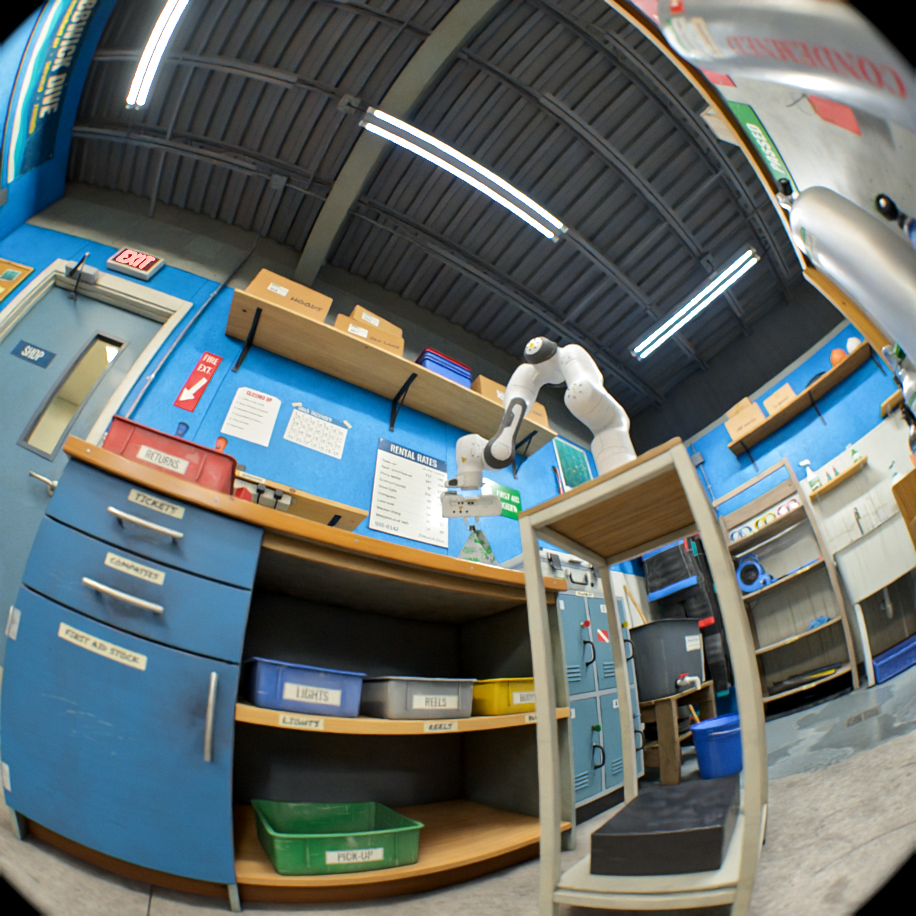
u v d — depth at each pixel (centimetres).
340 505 122.4
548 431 227.9
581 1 87.2
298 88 140.1
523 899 40.7
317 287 221.6
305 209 214.0
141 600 48.4
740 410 246.3
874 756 28.0
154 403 124.1
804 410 206.6
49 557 41.5
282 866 37.0
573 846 64.6
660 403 361.6
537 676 59.6
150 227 162.0
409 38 119.9
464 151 184.0
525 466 243.6
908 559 83.5
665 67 115.5
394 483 176.0
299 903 33.6
